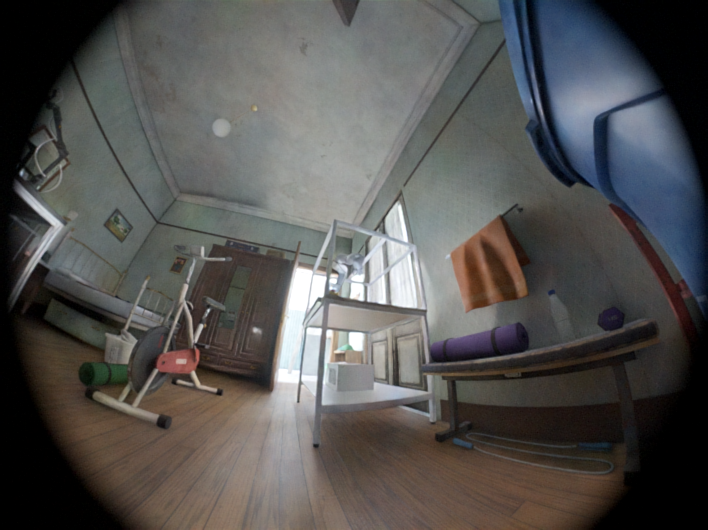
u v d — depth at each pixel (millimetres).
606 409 231
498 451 438
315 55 1478
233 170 2904
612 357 237
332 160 2885
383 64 1584
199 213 3290
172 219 2939
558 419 375
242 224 3614
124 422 285
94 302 875
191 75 1334
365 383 1237
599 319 332
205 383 1355
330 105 2078
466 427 718
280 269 2881
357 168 3025
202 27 861
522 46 67
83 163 833
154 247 2521
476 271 965
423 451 581
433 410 947
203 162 2638
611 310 259
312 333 4520
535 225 700
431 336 1306
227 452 431
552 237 609
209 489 222
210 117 1959
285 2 878
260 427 750
